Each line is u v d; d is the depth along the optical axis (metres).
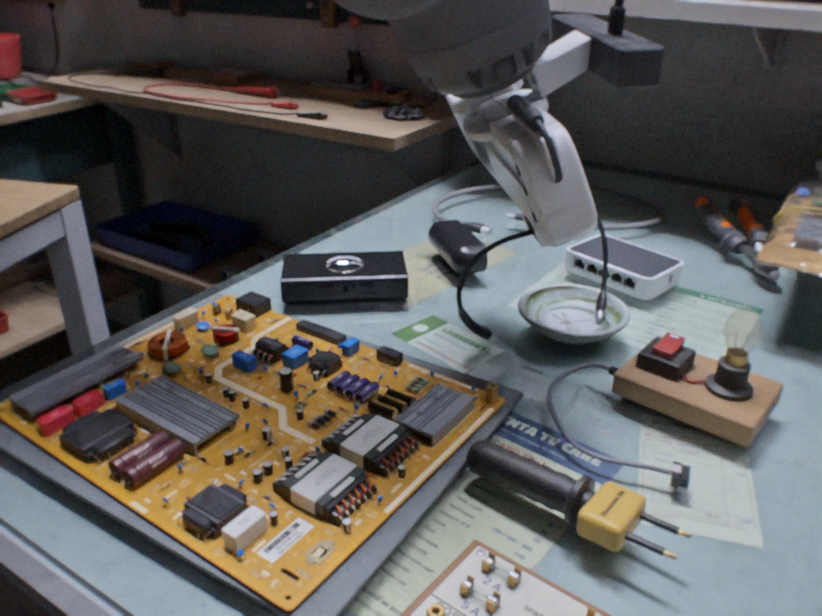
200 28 1.458
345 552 0.391
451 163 1.259
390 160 1.329
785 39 0.909
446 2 0.418
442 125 1.091
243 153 1.532
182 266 1.446
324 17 1.262
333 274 0.674
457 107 0.541
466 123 0.521
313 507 0.413
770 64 0.925
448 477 0.452
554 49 0.500
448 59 0.447
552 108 1.119
